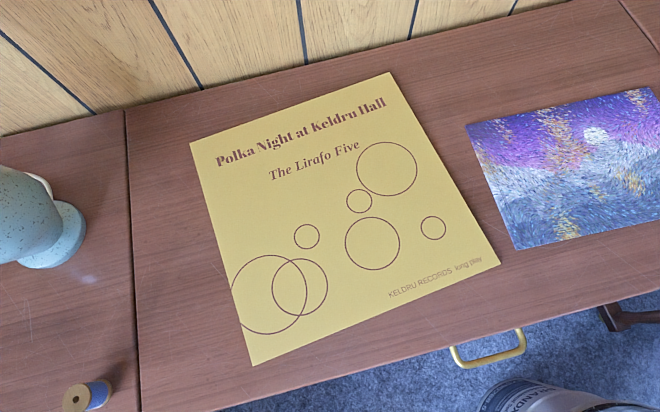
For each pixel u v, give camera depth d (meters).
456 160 0.447
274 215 0.429
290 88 0.502
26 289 0.421
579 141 0.443
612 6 0.521
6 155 0.490
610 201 0.414
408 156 0.447
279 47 0.493
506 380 1.000
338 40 0.508
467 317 0.381
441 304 0.387
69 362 0.389
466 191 0.432
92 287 0.417
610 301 0.379
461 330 0.377
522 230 0.408
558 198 0.419
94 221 0.447
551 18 0.520
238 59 0.494
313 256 0.408
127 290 0.413
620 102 0.460
